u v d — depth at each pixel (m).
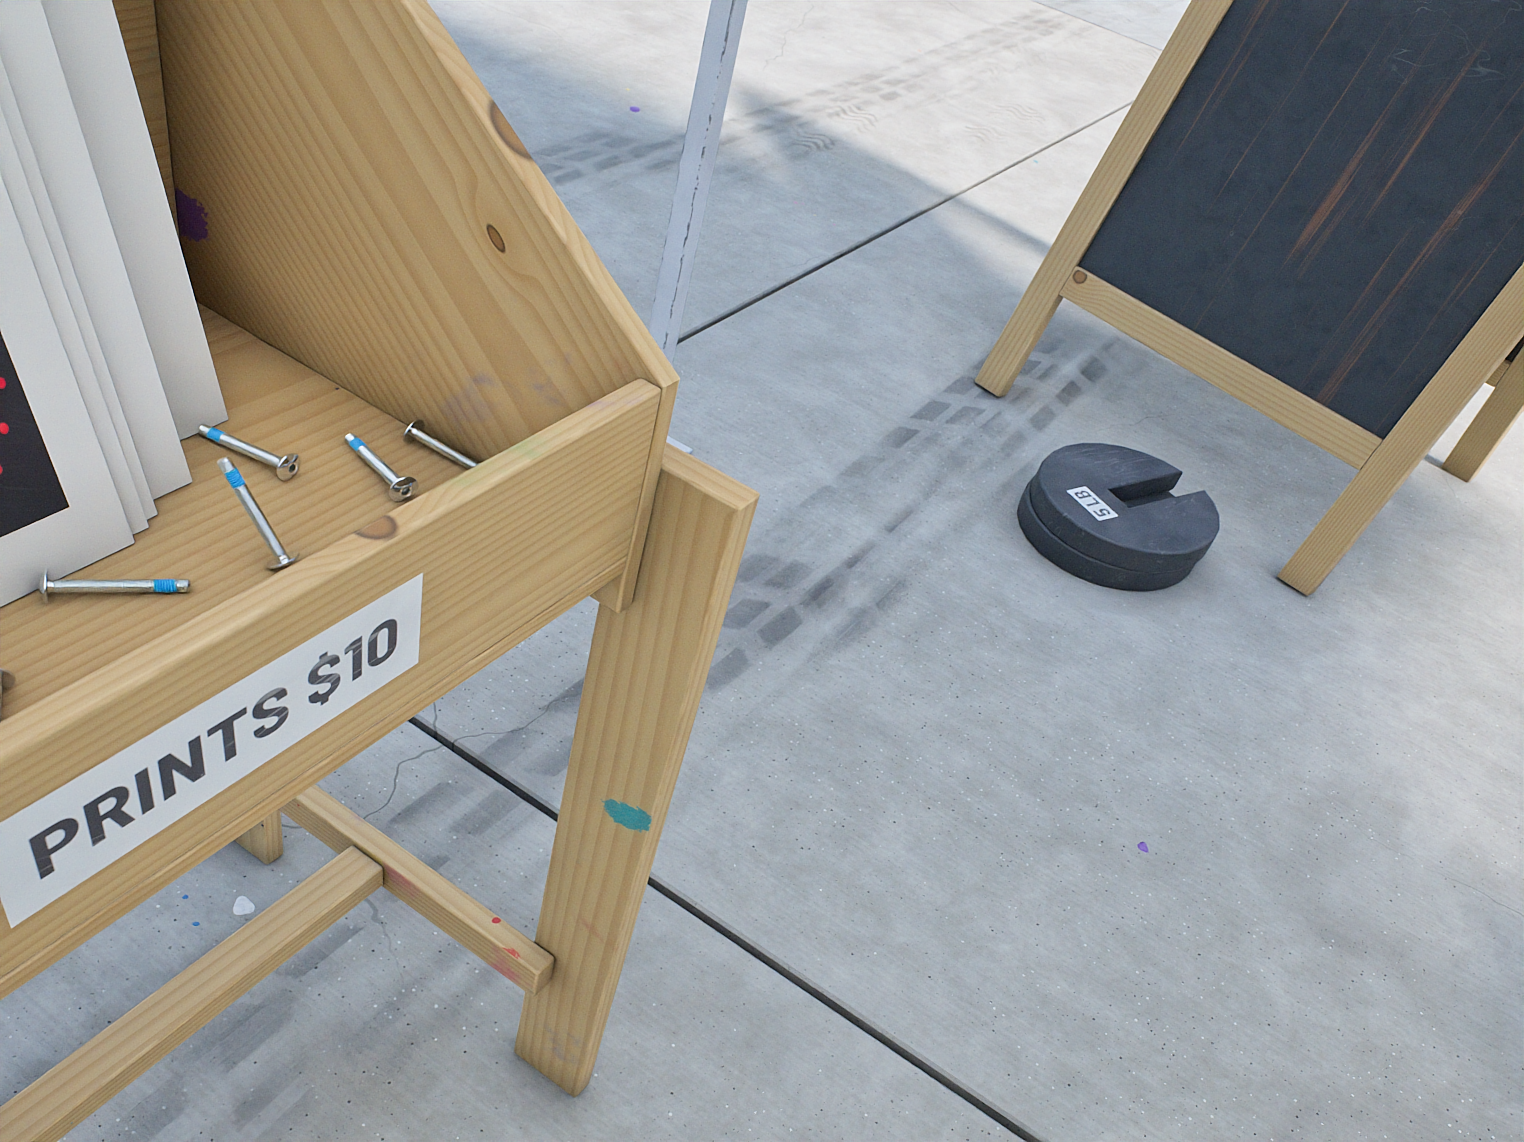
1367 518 1.561
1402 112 1.460
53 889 0.392
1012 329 1.805
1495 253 1.430
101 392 0.517
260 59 0.561
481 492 0.463
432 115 0.523
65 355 0.491
